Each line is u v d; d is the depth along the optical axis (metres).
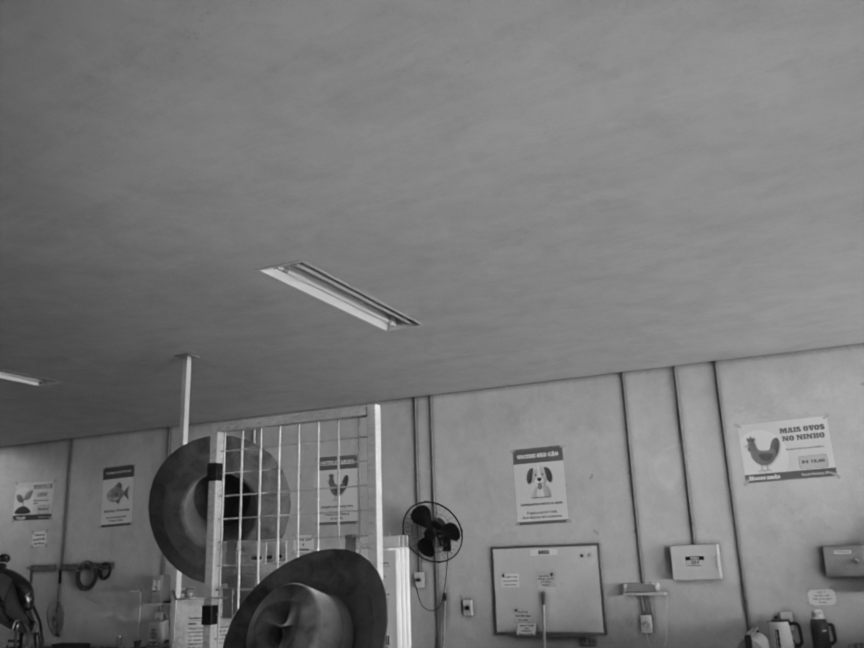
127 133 2.734
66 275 4.031
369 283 4.294
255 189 3.173
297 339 5.324
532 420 6.844
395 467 7.276
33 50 2.282
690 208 3.485
